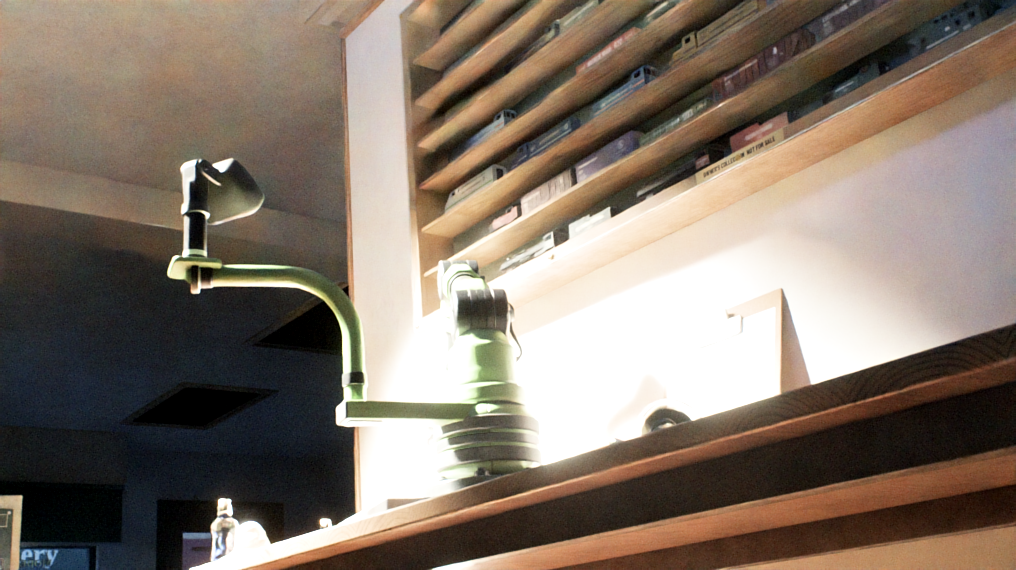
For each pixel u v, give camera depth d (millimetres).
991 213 1350
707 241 1726
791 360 1568
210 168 1478
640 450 896
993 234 1344
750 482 866
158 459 9960
